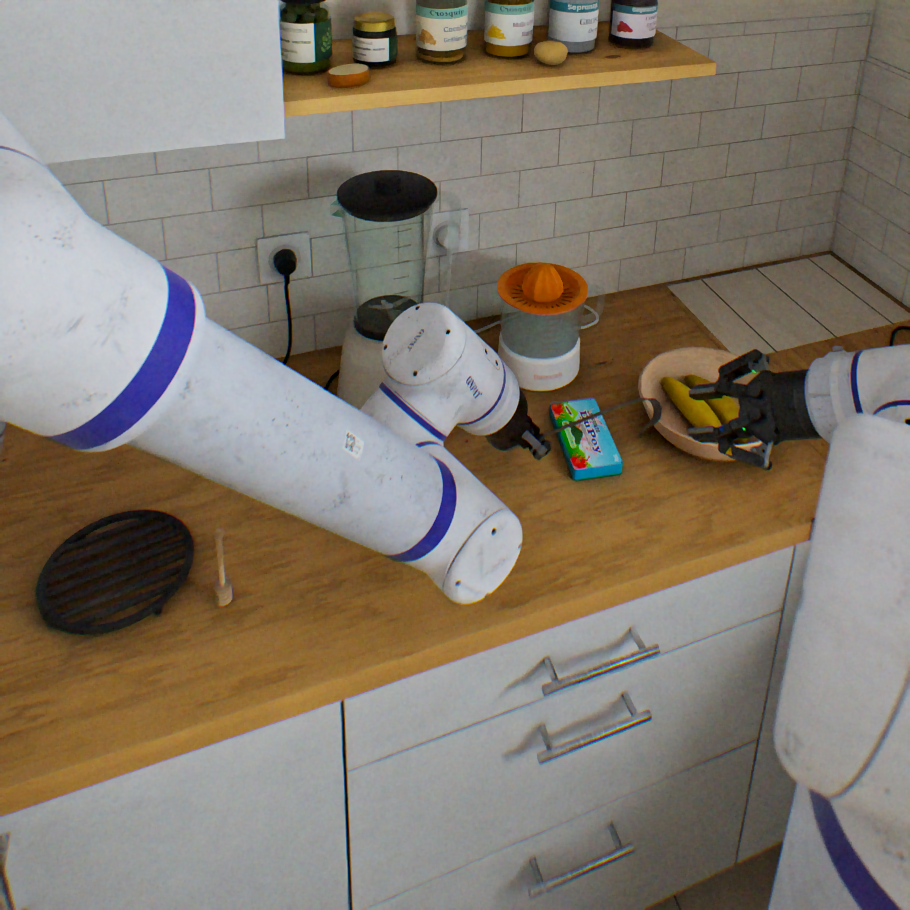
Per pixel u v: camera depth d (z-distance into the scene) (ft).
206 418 2.036
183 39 3.217
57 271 1.690
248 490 2.245
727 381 3.565
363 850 3.782
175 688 3.233
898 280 5.892
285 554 3.799
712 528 4.038
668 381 4.808
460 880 4.112
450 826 3.952
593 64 4.368
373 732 3.565
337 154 4.765
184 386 1.972
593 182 5.475
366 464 2.459
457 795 3.899
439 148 4.989
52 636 3.400
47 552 3.754
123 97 3.205
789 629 4.461
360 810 3.690
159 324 1.884
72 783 2.989
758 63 5.659
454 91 3.987
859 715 0.926
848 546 0.977
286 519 3.974
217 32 3.255
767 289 5.957
